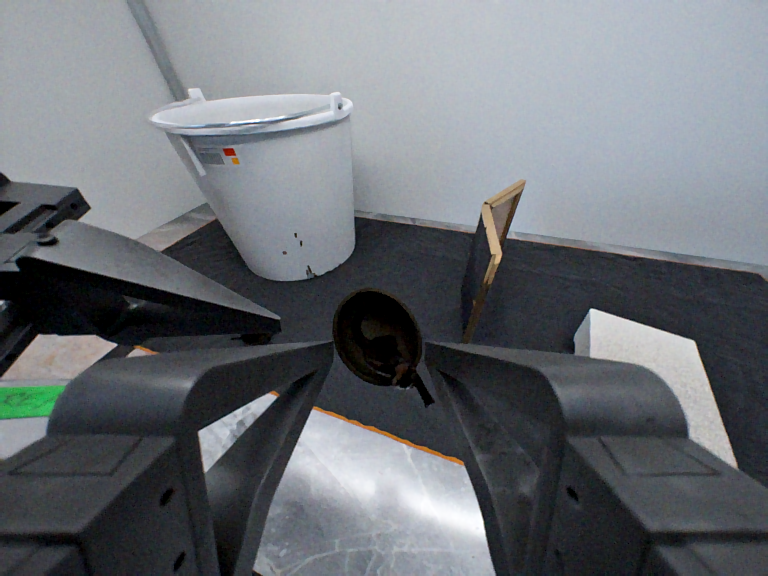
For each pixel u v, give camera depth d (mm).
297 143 353
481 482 63
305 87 579
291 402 82
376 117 574
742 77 384
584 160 509
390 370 95
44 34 465
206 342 416
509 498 58
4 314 93
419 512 258
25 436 54
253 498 57
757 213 481
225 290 101
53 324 97
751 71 378
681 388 280
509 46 437
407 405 336
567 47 418
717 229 517
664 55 393
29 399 57
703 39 372
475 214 652
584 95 448
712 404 267
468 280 414
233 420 327
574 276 517
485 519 61
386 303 121
